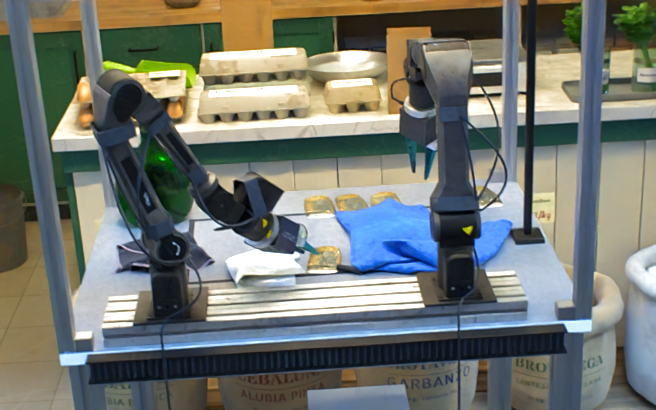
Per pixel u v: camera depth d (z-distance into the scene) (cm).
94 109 194.6
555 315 209.2
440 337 204.6
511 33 256.1
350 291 213.0
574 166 326.1
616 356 343.6
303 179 325.6
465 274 204.8
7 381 379.8
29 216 502.3
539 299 215.2
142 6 479.7
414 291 212.1
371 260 226.9
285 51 328.6
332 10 463.3
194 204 266.1
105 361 202.8
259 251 235.3
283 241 215.9
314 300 210.5
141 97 190.6
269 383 302.8
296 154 320.4
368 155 321.1
